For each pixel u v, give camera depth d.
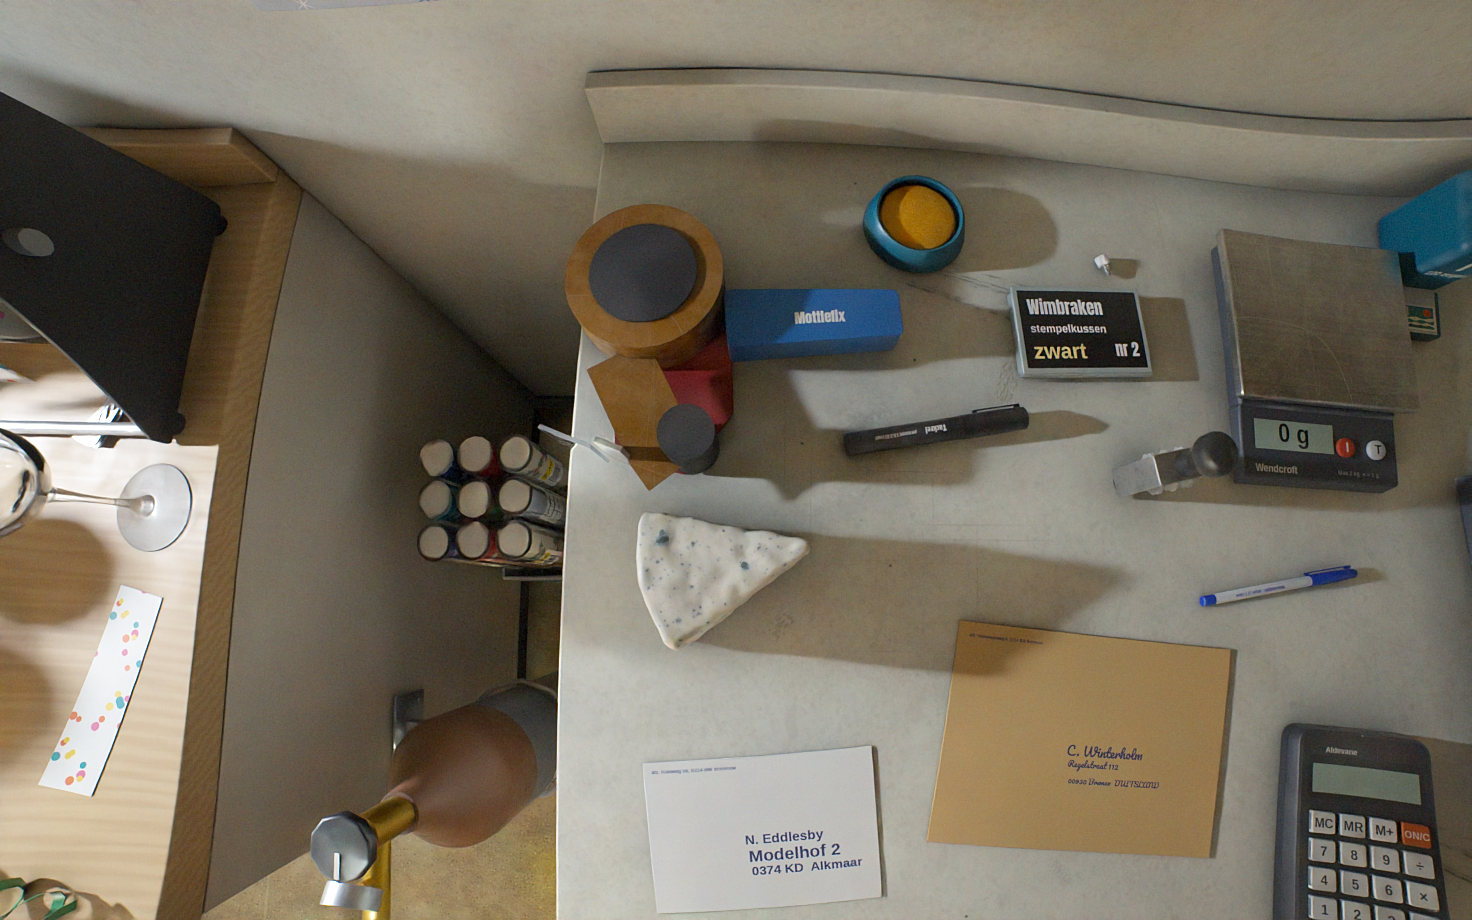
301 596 0.628
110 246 0.450
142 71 0.445
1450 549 0.470
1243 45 0.402
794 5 0.405
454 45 0.433
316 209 0.621
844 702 0.458
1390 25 0.385
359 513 0.739
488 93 0.487
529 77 0.472
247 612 0.547
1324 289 0.469
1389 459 0.462
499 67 0.459
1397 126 0.458
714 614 0.403
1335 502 0.478
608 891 0.437
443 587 0.965
